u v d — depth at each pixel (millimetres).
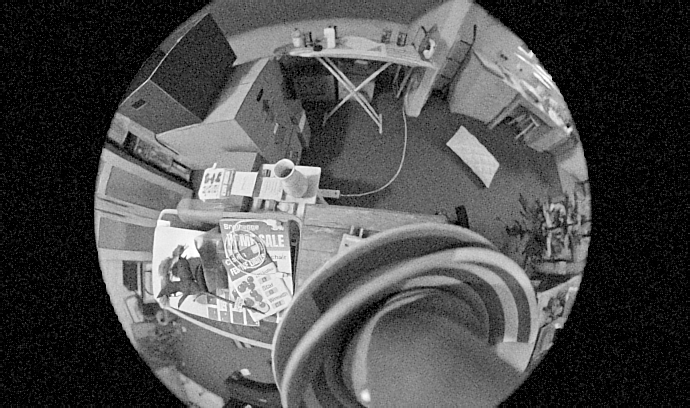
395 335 99
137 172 721
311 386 131
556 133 1040
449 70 1454
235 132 593
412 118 1642
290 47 809
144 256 818
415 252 190
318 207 344
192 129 535
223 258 424
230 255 400
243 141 666
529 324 101
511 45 697
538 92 841
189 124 508
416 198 1450
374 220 337
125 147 661
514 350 108
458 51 1148
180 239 407
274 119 873
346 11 1093
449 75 1528
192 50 298
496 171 1512
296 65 1198
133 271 731
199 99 450
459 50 1129
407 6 786
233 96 535
